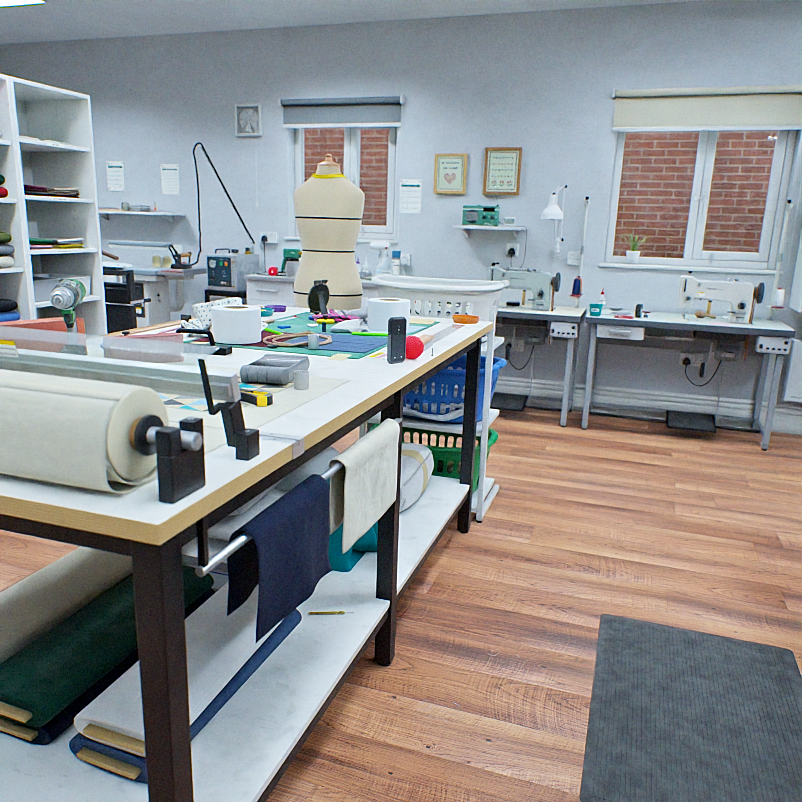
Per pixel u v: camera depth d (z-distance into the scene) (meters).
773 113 4.418
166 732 1.058
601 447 4.373
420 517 2.681
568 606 2.524
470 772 1.746
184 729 1.092
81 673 1.544
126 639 1.678
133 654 1.716
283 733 1.534
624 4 4.542
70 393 0.997
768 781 1.743
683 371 4.951
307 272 3.346
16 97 3.725
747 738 1.887
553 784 1.716
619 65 4.649
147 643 1.030
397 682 2.078
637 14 4.551
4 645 1.641
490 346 3.002
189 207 5.920
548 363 5.244
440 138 5.127
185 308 6.158
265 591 1.206
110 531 0.943
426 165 5.204
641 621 2.438
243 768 1.433
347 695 2.015
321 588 2.142
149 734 1.071
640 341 4.922
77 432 0.967
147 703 1.057
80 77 5.975
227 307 2.272
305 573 1.334
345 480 1.522
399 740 1.846
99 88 5.940
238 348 2.161
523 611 2.482
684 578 2.754
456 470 3.245
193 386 1.156
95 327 4.016
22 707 1.450
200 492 1.023
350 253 3.337
